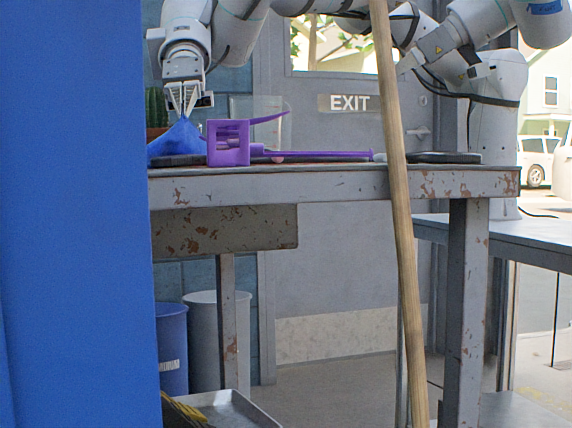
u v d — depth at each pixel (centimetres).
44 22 55.2
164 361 240.9
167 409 174.2
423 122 321.4
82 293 62.3
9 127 56.4
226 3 132.2
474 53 129.6
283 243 164.7
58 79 56.9
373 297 334.1
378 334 339.9
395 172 92.6
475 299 110.0
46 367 62.7
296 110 297.3
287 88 293.4
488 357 340.7
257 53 267.7
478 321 111.2
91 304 62.9
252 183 88.1
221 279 212.5
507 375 220.1
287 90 293.6
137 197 62.1
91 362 64.2
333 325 329.5
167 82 125.7
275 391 297.6
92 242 61.5
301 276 317.5
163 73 125.6
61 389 63.7
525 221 180.3
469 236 106.7
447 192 99.0
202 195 86.1
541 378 307.2
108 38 57.5
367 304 333.8
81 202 60.3
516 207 184.5
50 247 60.2
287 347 323.4
